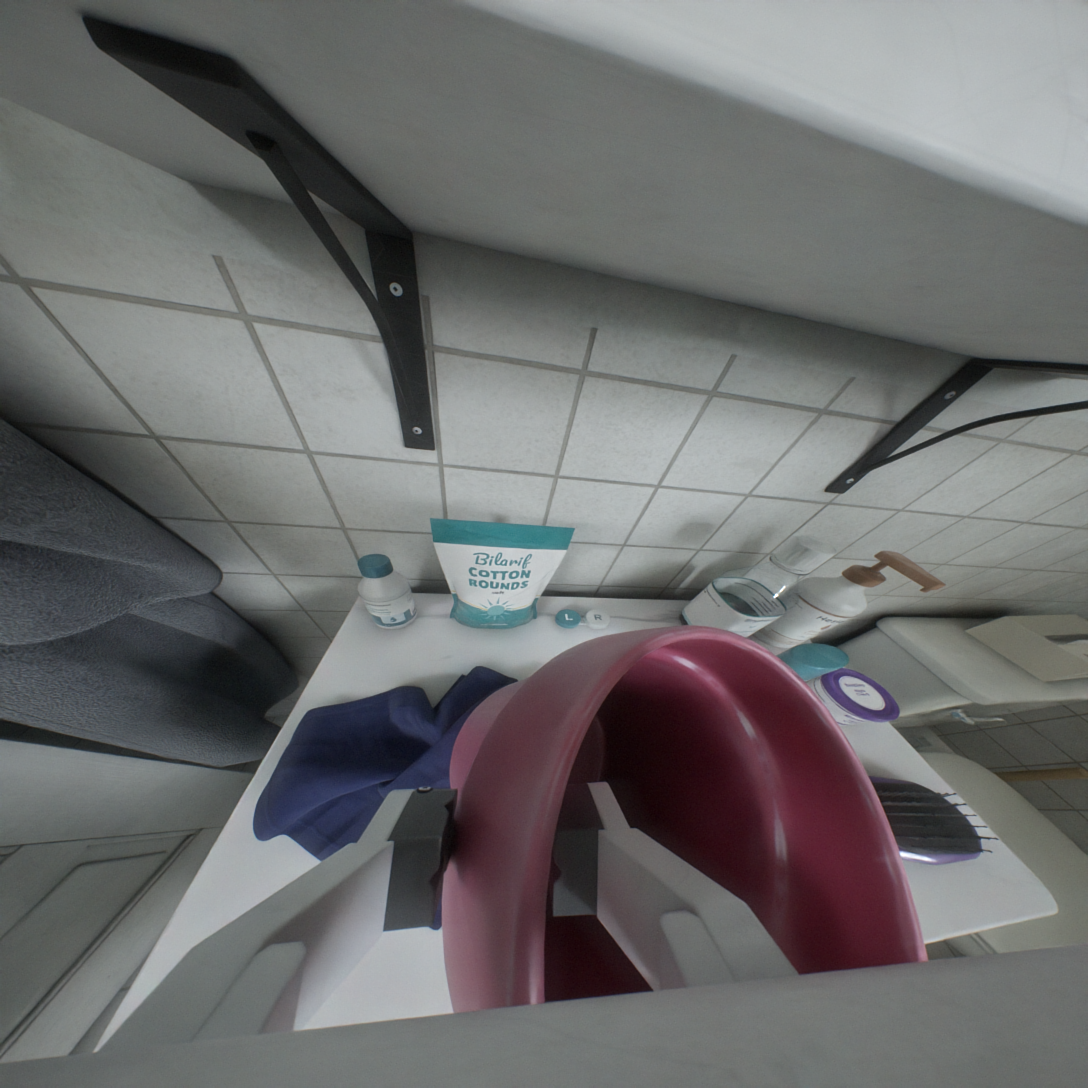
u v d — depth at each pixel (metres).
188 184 0.150
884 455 0.307
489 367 0.223
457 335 0.207
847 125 0.052
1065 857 0.580
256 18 0.050
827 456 0.308
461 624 0.375
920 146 0.054
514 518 0.344
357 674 0.306
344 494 0.302
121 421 0.234
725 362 0.232
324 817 0.218
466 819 0.068
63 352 0.199
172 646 0.406
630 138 0.063
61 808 0.378
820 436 0.289
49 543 0.213
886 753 0.320
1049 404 0.280
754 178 0.069
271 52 0.057
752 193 0.074
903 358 0.239
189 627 0.370
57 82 0.081
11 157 0.141
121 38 0.058
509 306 0.196
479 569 0.289
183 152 0.113
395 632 0.352
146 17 0.054
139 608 0.316
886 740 0.332
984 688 0.489
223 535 0.333
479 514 0.336
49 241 0.161
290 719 0.265
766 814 0.122
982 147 0.055
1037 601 0.642
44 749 0.347
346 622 0.353
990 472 0.341
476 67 0.052
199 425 0.241
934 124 0.052
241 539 0.340
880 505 0.371
